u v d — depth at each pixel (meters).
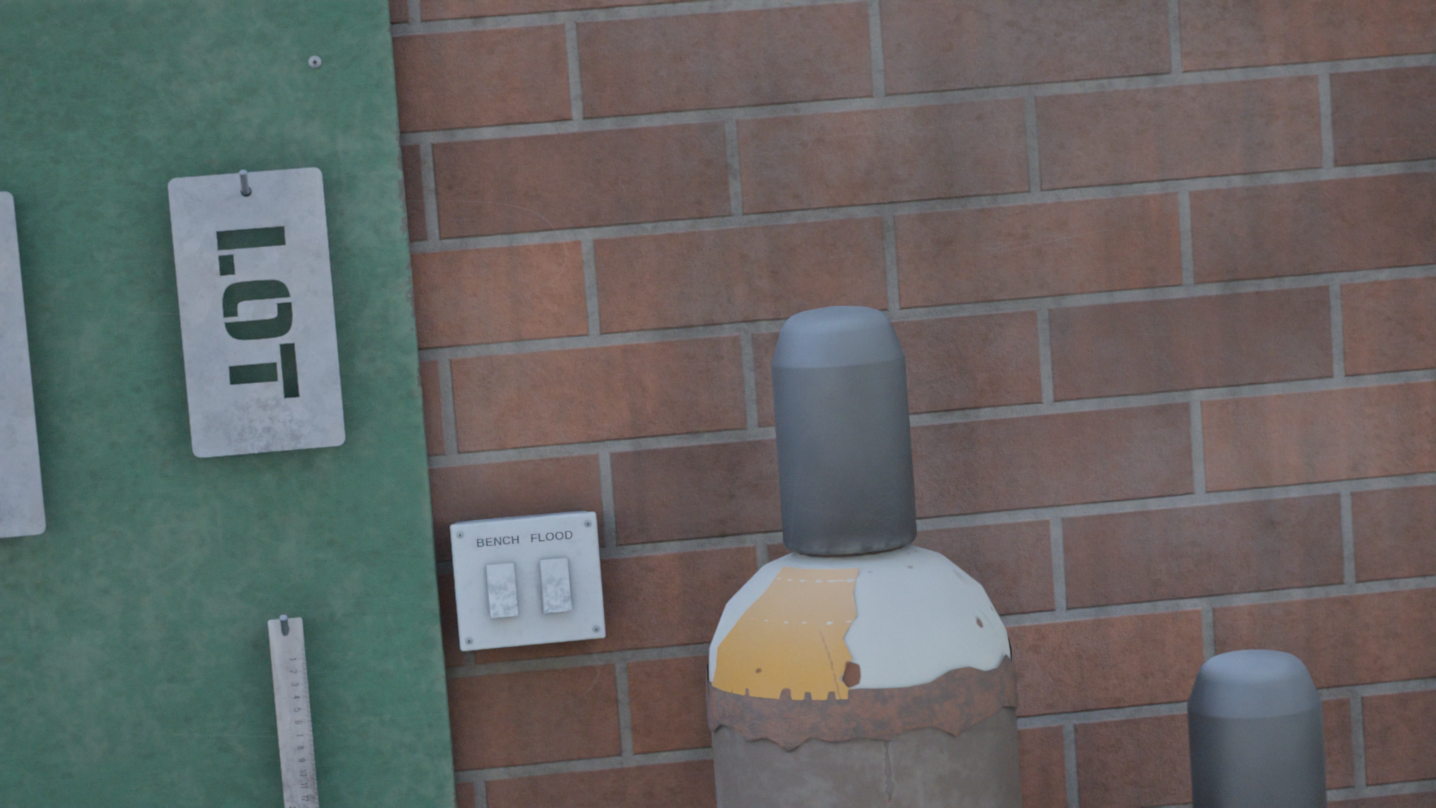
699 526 2.747
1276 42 2.753
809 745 2.507
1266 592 2.805
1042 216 2.749
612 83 2.699
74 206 2.633
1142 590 2.793
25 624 2.666
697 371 2.733
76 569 2.665
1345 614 2.815
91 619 2.671
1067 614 2.789
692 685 2.762
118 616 2.673
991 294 2.752
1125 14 2.737
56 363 2.645
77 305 2.642
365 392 2.674
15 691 2.671
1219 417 2.784
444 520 2.724
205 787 2.696
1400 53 2.766
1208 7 2.744
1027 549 2.779
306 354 2.635
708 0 2.700
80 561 2.665
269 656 2.689
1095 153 2.748
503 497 2.727
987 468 2.768
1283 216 2.771
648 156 2.709
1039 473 2.773
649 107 2.705
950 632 2.523
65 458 2.654
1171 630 2.800
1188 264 2.766
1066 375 2.766
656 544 2.745
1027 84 2.735
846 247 2.734
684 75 2.705
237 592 2.681
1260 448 2.791
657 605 2.751
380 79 2.647
